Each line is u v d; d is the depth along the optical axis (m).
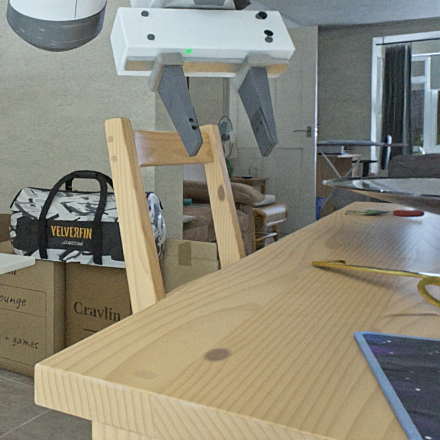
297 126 5.951
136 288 0.800
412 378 0.305
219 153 1.088
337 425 0.258
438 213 0.667
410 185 0.863
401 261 0.623
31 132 2.849
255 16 0.488
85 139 2.662
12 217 2.308
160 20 0.477
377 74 8.849
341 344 0.362
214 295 0.477
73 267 2.233
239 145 6.274
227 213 1.075
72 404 0.314
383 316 0.422
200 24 0.478
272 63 0.459
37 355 2.266
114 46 0.493
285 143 6.009
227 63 0.471
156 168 2.469
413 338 0.368
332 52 8.658
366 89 8.404
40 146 2.817
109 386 0.302
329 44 8.681
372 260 0.627
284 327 0.394
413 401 0.278
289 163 5.993
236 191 4.122
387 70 8.356
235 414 0.268
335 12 7.541
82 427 1.887
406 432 0.249
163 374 0.312
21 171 2.890
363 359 0.337
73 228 2.149
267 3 7.041
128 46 0.458
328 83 8.695
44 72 2.796
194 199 4.337
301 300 0.463
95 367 0.322
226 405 0.276
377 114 8.856
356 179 0.872
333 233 0.817
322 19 7.950
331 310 0.436
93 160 2.638
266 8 7.180
